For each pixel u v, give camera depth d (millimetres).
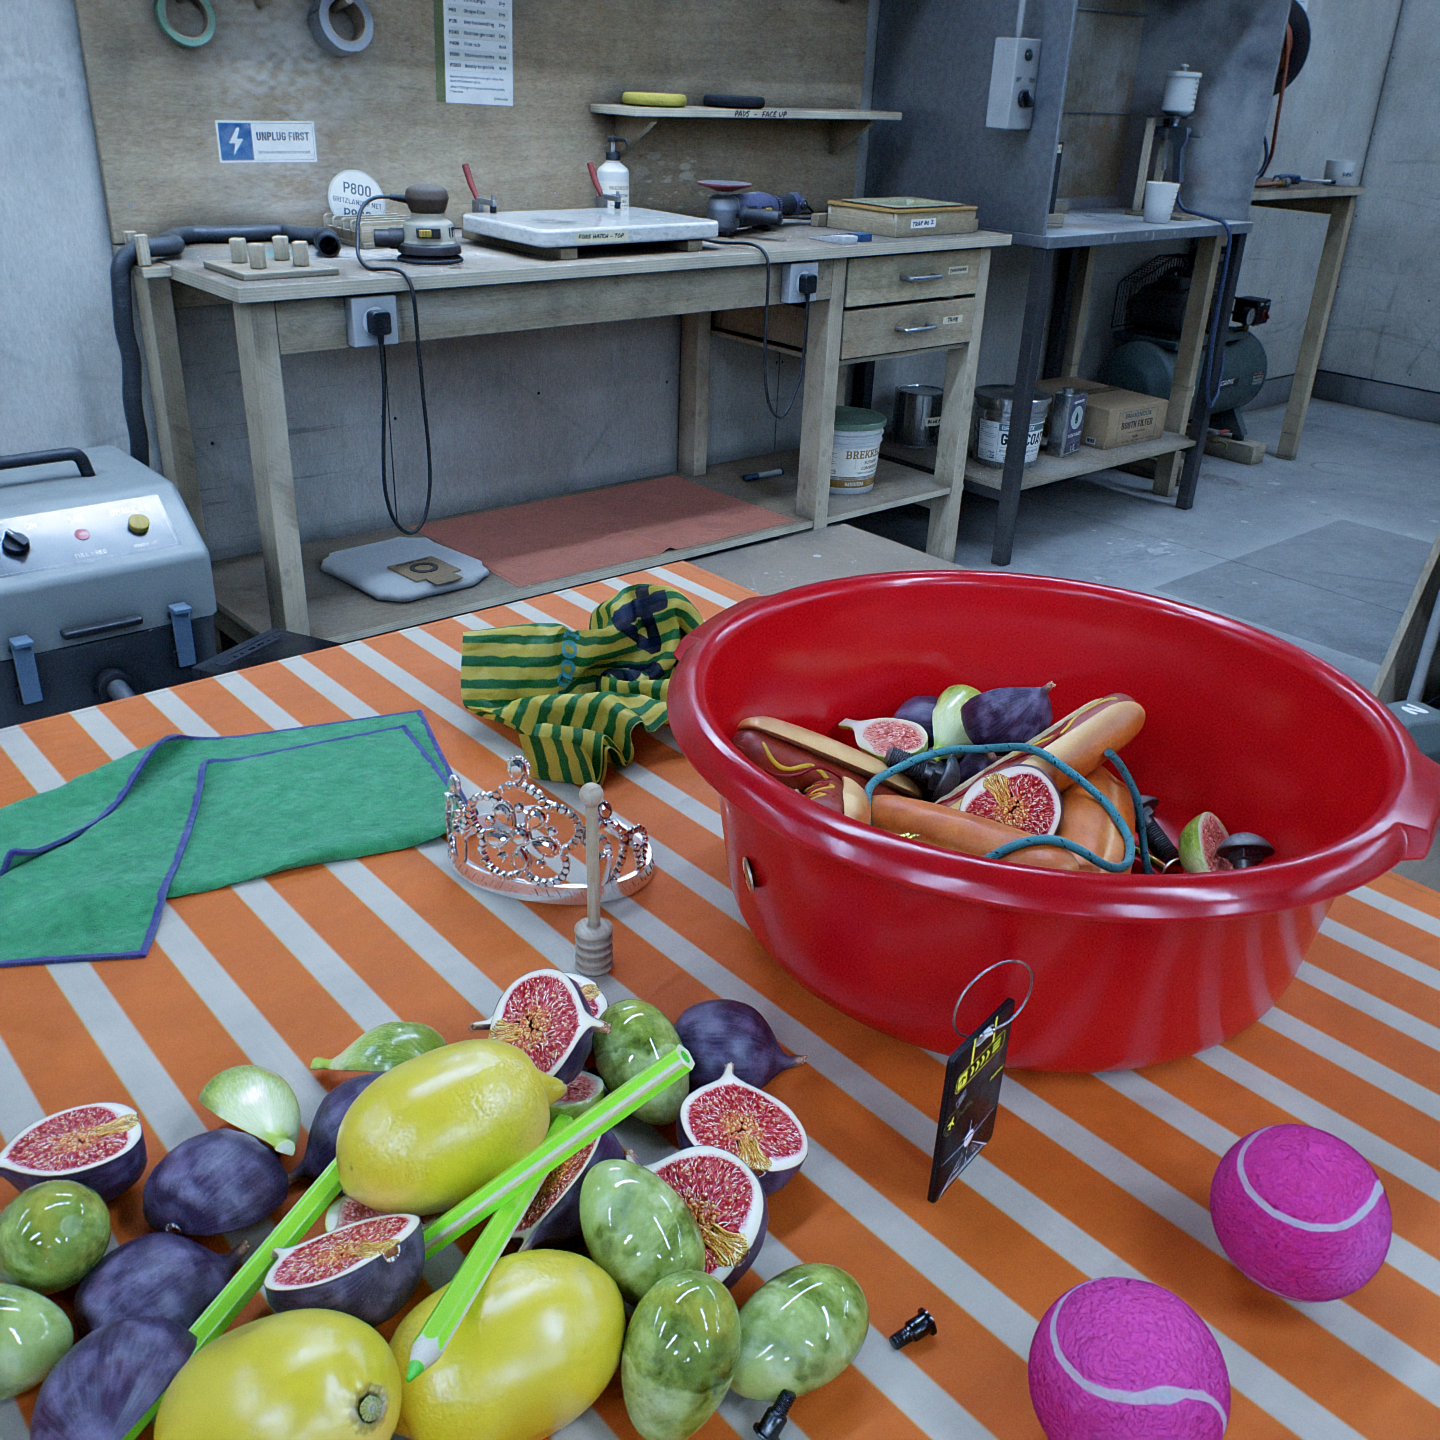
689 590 1222
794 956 671
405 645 1082
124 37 2398
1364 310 5712
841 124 3530
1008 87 3208
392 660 1054
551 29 2934
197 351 2700
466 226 2713
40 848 763
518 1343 439
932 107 3501
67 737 917
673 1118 597
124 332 2355
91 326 2552
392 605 2684
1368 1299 536
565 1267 464
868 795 761
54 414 2565
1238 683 812
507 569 2896
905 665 886
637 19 3064
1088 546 3937
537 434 3318
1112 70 4027
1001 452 3800
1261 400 5711
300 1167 565
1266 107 3819
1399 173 5465
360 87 2706
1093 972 590
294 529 2393
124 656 2145
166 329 2573
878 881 598
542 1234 509
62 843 792
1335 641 3340
